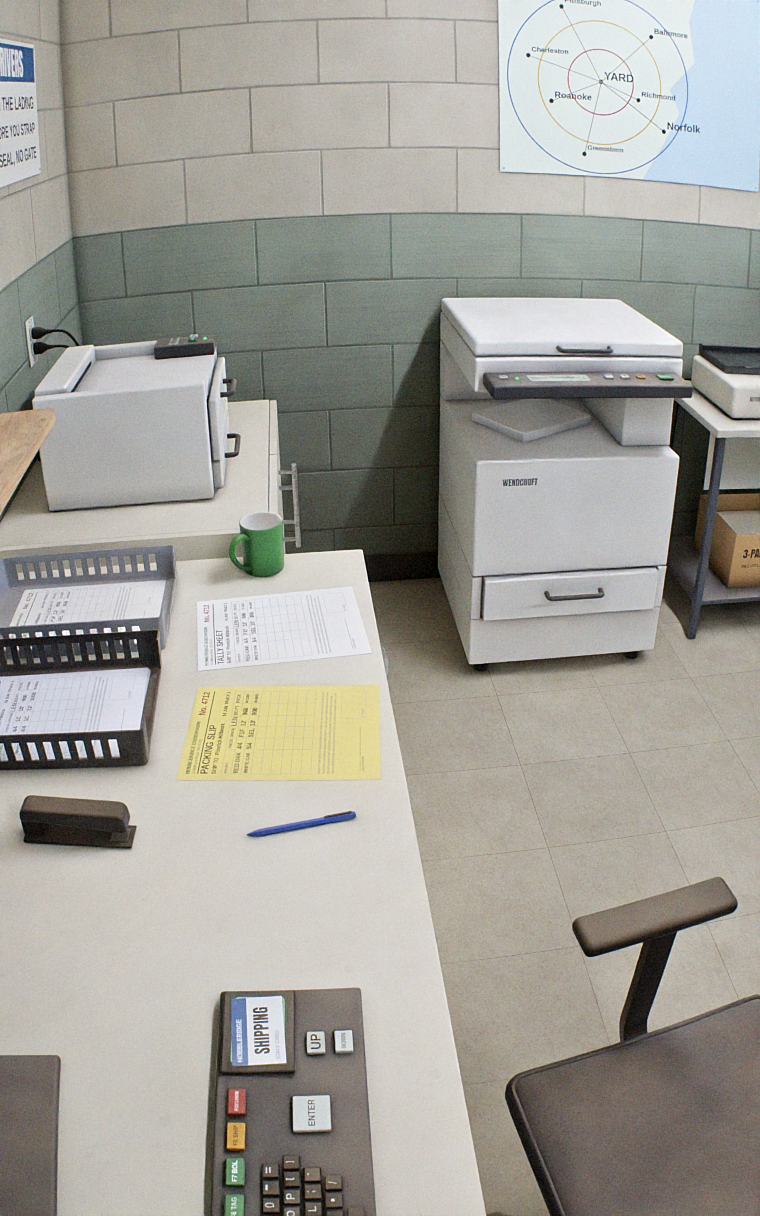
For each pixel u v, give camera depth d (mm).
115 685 1428
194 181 2532
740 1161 954
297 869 1104
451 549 2881
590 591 2591
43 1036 877
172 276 2669
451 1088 831
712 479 2609
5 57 1754
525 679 2720
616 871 2048
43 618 1611
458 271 2738
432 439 3004
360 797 1214
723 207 2670
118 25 2263
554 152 2561
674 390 2252
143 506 1919
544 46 2390
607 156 2573
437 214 2645
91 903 1050
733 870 2015
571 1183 973
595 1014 1706
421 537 3173
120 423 1827
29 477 2090
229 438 2127
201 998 934
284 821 1177
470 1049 1656
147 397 1806
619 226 2693
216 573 1745
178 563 1784
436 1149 770
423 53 2392
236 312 2745
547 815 2225
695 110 2501
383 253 2694
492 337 2312
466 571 2646
